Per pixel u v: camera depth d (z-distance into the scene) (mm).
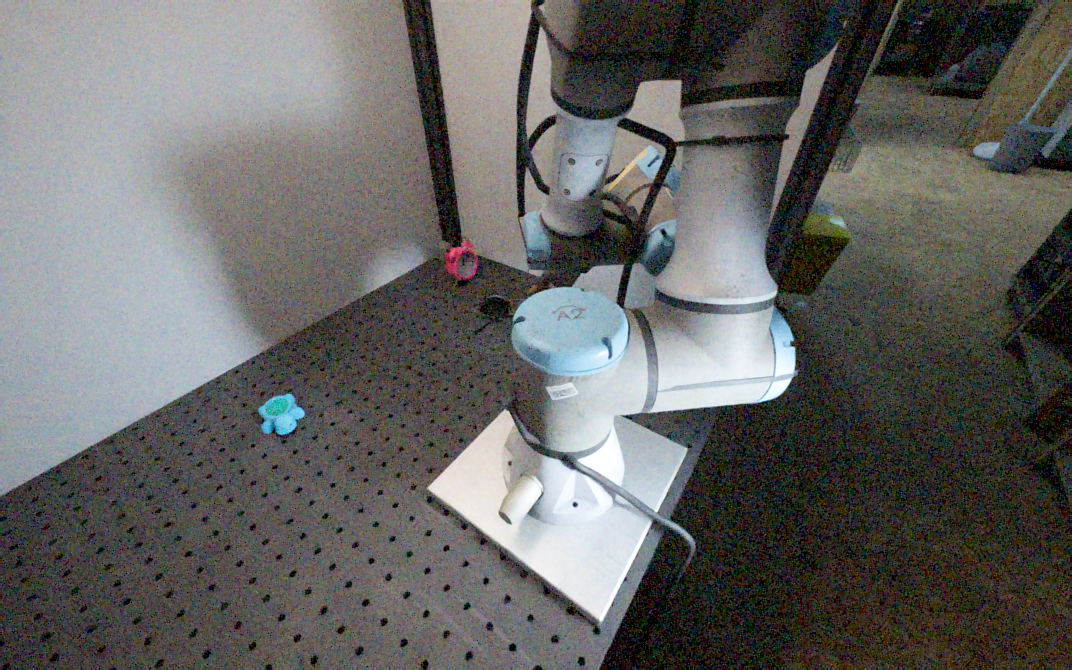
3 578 383
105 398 491
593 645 334
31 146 379
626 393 311
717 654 952
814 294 2080
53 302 427
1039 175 3328
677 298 309
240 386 570
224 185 510
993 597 1030
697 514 1210
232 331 581
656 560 1114
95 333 462
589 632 341
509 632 342
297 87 536
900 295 2058
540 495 385
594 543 381
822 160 413
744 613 1014
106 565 390
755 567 1095
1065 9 3242
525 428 350
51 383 448
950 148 3940
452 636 341
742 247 287
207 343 560
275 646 338
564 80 263
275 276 601
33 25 356
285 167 559
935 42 7316
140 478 462
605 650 331
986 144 3708
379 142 657
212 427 516
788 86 247
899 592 1043
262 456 483
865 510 1209
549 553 375
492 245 811
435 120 693
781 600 1034
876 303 2009
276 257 593
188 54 441
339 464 470
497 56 593
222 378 583
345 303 715
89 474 467
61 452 476
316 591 369
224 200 516
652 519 401
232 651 336
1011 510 1201
